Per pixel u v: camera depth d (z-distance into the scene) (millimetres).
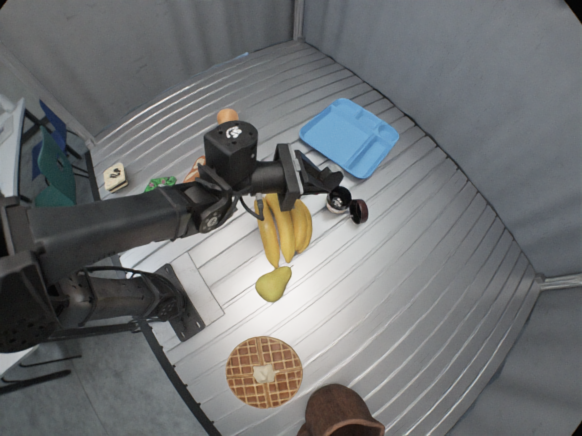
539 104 323
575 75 226
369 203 586
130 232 195
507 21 278
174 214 241
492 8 284
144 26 497
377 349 460
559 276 441
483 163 553
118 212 189
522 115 374
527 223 496
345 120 685
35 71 371
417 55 530
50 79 417
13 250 95
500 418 305
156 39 559
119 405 945
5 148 729
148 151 643
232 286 509
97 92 559
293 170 346
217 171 298
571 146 298
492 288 503
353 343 466
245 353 446
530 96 333
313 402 359
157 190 247
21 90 1316
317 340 469
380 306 495
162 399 990
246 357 443
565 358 278
